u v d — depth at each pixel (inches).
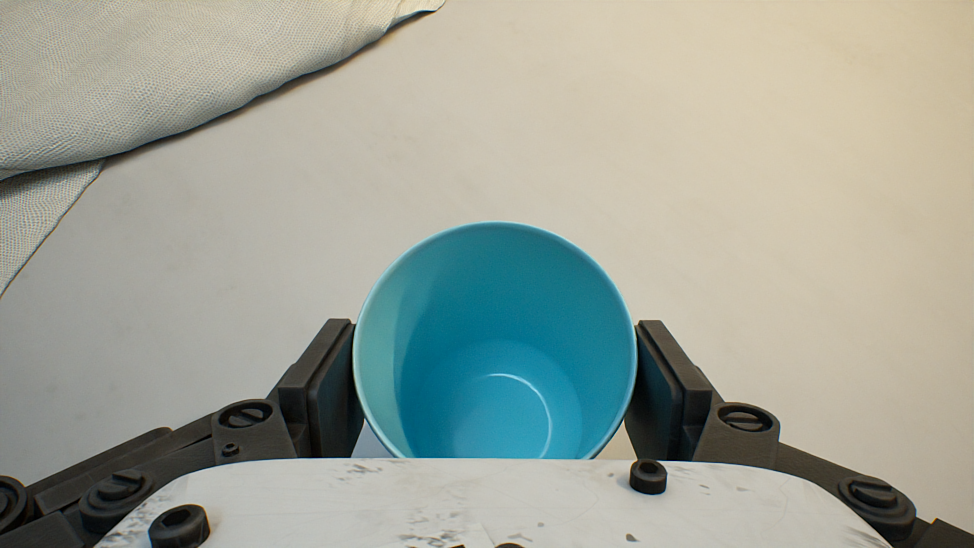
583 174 11.34
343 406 5.39
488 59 12.71
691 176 11.24
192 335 10.13
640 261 10.49
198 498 2.97
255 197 11.33
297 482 3.08
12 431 9.50
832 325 9.87
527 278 7.22
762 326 9.89
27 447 9.38
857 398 9.33
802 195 10.99
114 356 10.01
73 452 9.33
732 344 9.77
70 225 11.18
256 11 12.21
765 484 3.09
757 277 10.29
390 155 11.67
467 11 13.37
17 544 3.46
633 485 2.99
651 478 2.93
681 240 10.65
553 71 12.50
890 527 3.52
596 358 7.25
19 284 10.66
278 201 11.28
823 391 9.39
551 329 8.23
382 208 11.14
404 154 11.67
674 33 12.88
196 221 11.13
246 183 11.48
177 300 10.43
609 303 6.08
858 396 9.34
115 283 10.61
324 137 11.92
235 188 11.44
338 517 2.75
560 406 9.15
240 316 10.26
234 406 4.42
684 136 11.66
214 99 11.72
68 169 11.64
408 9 13.04
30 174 11.61
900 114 11.74
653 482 2.92
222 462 3.73
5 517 4.49
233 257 10.77
